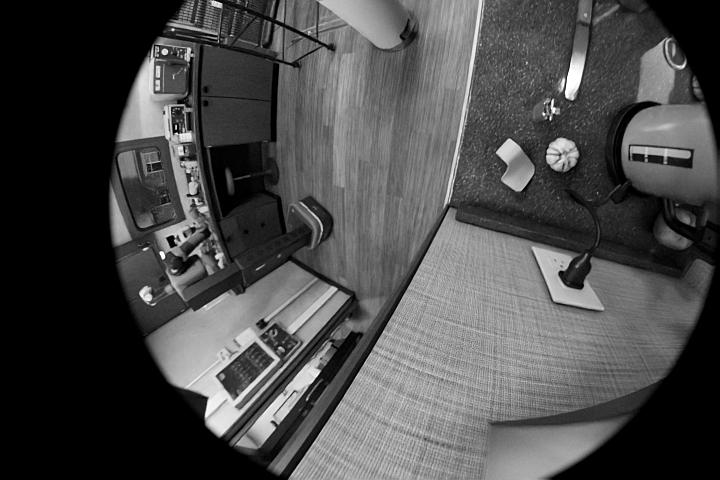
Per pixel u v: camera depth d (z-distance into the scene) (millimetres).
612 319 125
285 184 1946
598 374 78
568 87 228
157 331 717
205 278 766
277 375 989
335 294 1981
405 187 1408
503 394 78
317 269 2228
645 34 135
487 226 304
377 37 940
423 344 112
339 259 1970
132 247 653
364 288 1979
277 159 1879
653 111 144
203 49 735
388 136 1328
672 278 180
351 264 1919
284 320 1485
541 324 130
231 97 1127
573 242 257
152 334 660
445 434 58
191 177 1153
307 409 1289
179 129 857
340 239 1854
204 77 844
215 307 1286
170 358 622
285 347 1195
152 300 468
